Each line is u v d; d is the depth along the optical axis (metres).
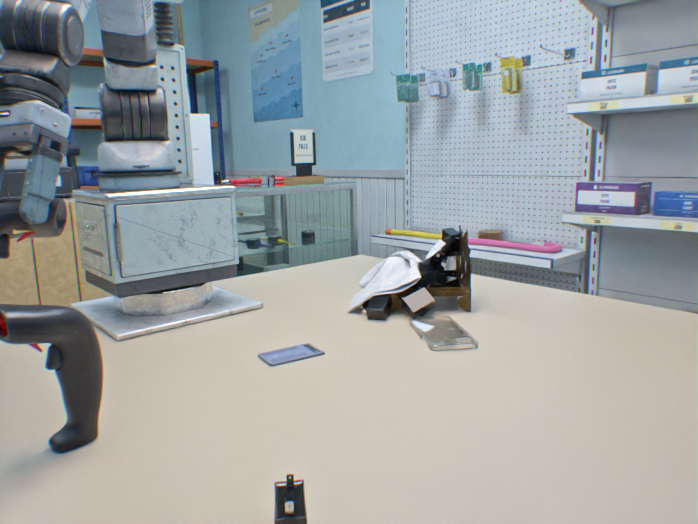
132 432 0.621
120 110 0.990
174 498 0.498
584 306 1.076
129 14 0.906
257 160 3.790
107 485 0.521
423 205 2.649
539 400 0.675
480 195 2.397
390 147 2.834
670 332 0.912
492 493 0.493
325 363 0.814
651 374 0.744
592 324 0.964
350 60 2.967
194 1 4.082
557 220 2.145
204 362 0.830
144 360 0.845
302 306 1.128
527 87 2.165
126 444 0.595
